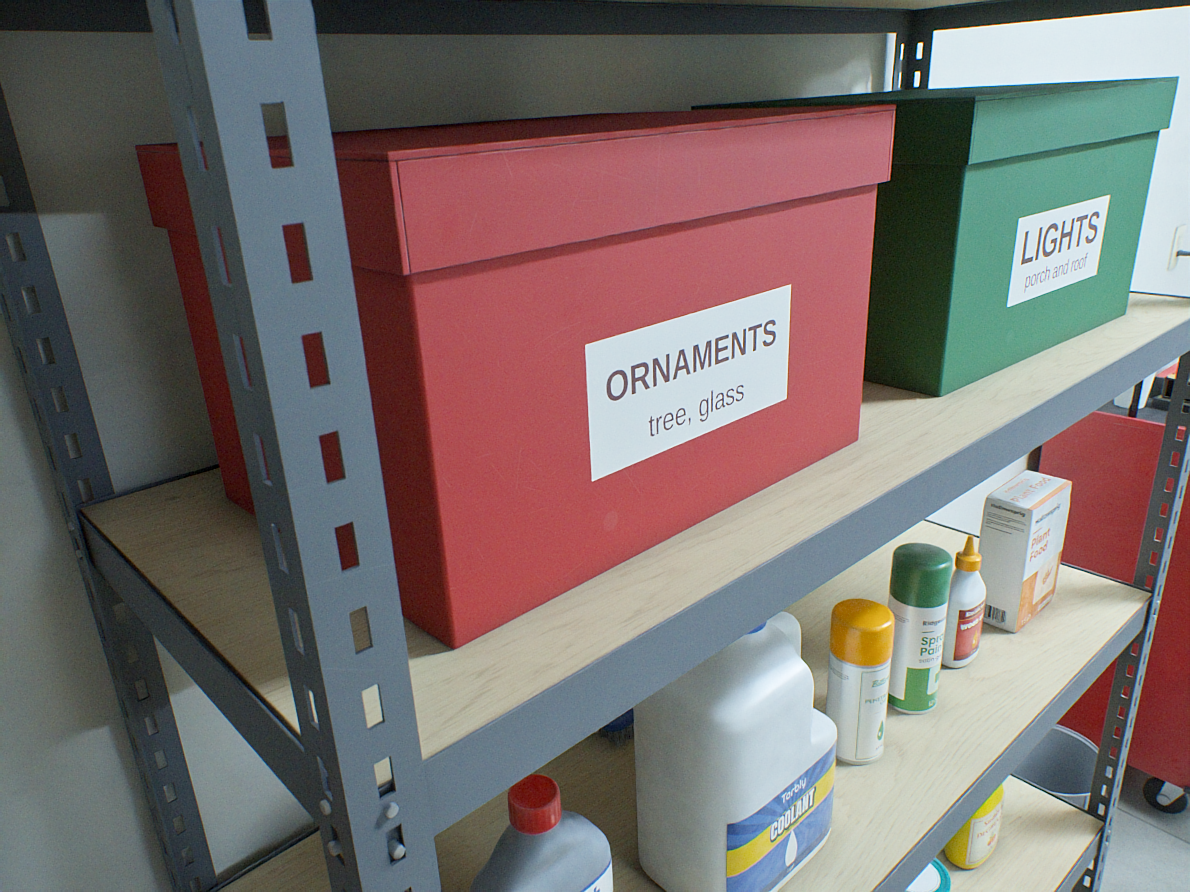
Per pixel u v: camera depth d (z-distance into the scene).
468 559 0.489
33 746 0.759
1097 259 0.997
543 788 0.667
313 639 0.354
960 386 0.870
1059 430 0.863
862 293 0.704
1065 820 1.452
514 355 0.476
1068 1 1.160
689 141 0.520
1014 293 0.891
